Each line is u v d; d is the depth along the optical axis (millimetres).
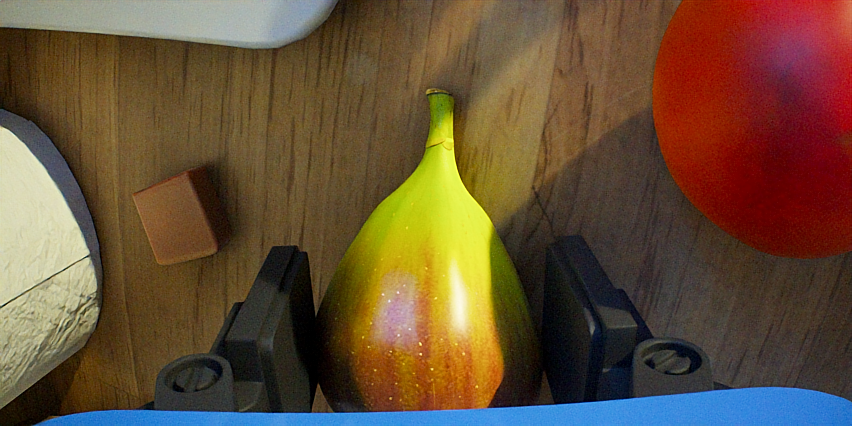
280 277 113
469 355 111
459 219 124
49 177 169
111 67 163
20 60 172
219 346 105
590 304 102
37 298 158
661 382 82
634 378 84
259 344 95
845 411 52
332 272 164
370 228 127
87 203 181
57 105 173
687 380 82
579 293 106
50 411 228
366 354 112
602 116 133
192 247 161
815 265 129
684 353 91
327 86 148
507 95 137
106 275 189
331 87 147
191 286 179
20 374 158
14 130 168
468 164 145
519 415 56
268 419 57
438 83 140
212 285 177
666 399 57
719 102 86
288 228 163
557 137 137
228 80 154
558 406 57
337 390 117
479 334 113
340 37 143
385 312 113
